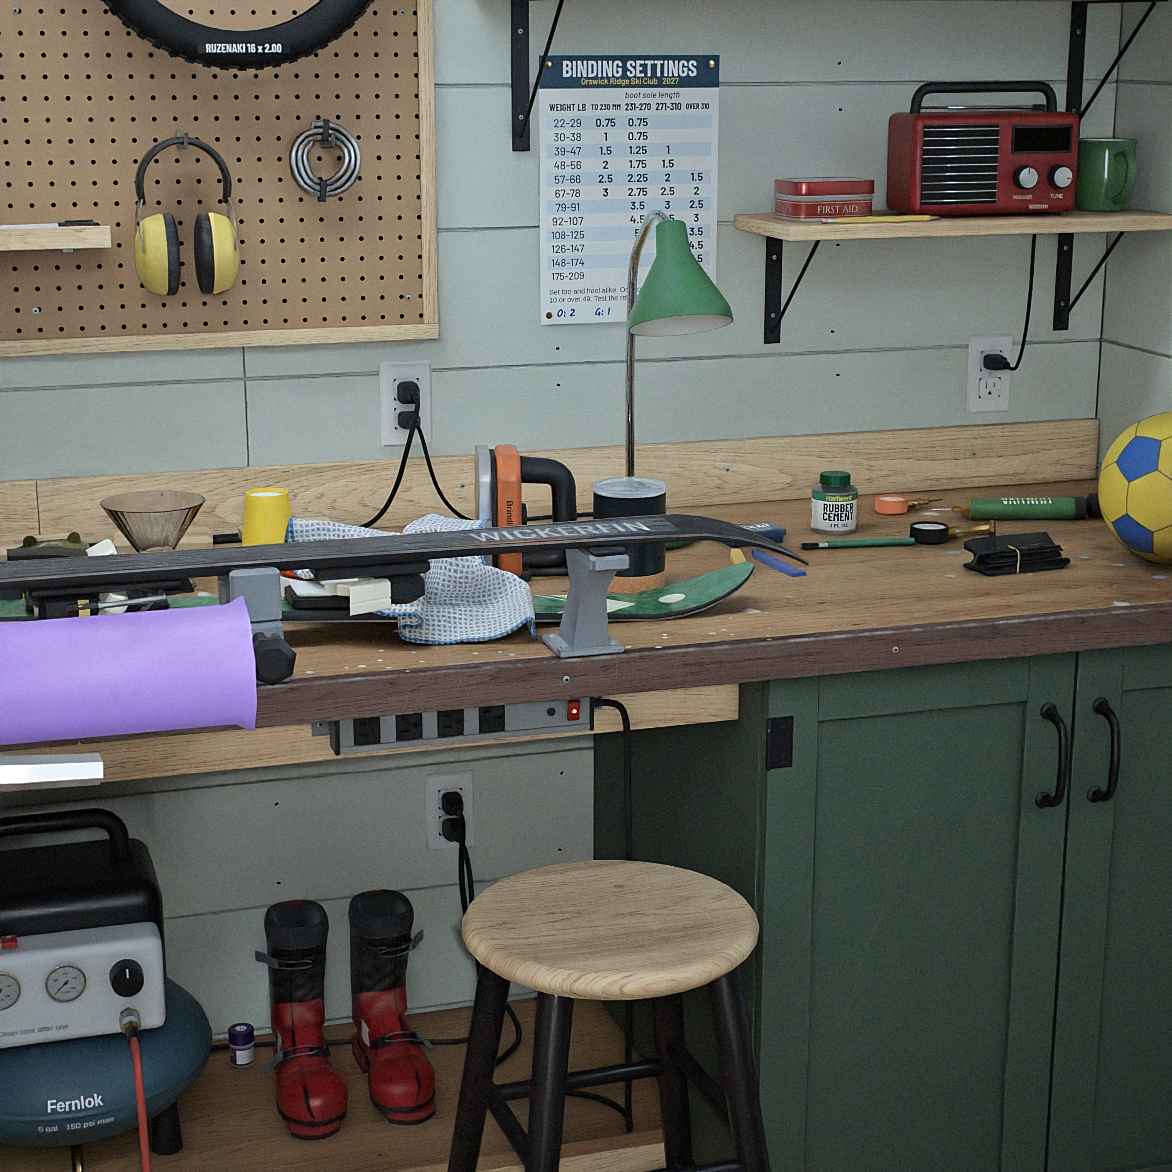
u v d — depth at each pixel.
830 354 2.963
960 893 2.481
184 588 2.057
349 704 2.157
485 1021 2.358
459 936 3.013
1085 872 2.517
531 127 2.757
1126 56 2.965
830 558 2.644
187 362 2.699
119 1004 2.514
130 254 2.622
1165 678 2.483
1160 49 2.882
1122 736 2.494
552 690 2.221
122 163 2.592
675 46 2.788
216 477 2.724
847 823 2.412
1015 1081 2.562
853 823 2.414
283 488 2.754
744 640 2.286
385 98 2.668
